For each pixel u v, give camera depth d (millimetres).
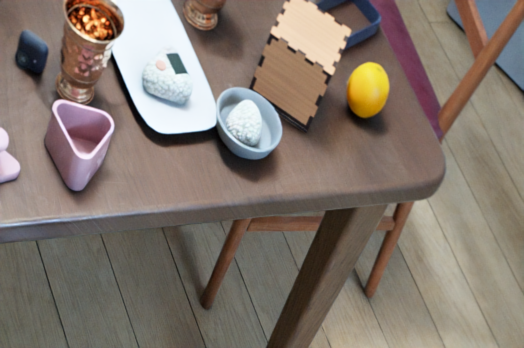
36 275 2572
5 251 2578
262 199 1774
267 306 2744
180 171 1745
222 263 2588
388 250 2732
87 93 1744
